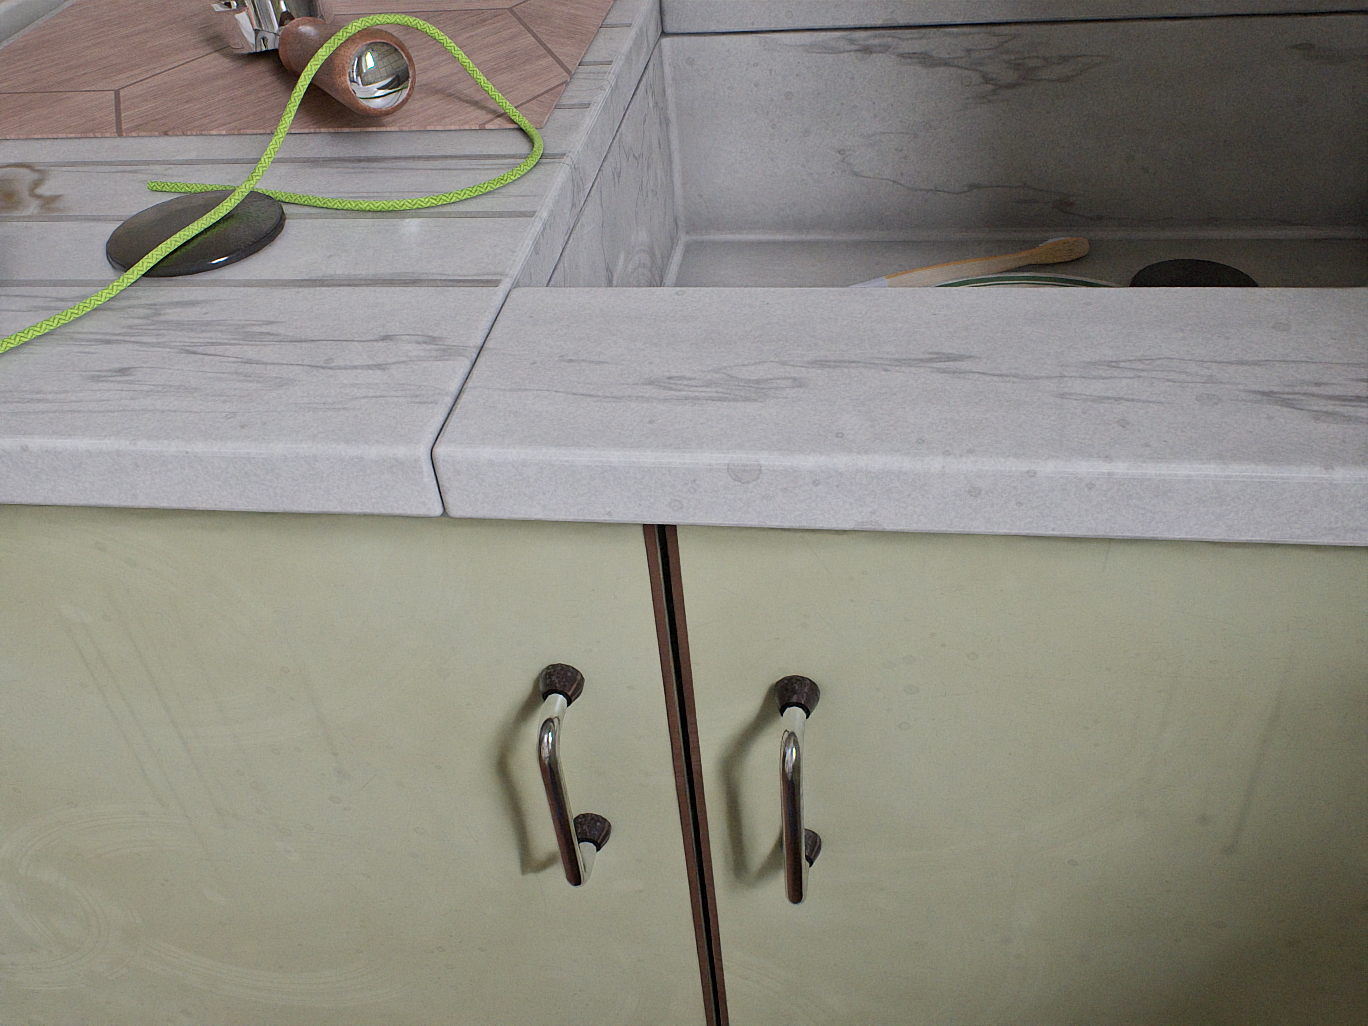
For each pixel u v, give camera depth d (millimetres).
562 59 674
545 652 495
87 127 652
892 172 824
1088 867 532
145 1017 753
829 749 507
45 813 623
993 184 819
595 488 404
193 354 465
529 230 523
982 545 428
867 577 445
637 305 467
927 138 806
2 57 756
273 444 415
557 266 561
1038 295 449
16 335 477
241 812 597
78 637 531
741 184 844
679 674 511
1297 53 741
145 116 658
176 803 601
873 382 414
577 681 495
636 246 730
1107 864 528
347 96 567
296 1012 720
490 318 470
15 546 500
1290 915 533
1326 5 722
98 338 480
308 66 554
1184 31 742
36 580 511
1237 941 550
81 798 610
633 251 721
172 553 489
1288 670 445
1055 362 415
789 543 440
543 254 535
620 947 626
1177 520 379
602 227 642
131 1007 747
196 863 633
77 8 826
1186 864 521
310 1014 719
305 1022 727
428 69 679
